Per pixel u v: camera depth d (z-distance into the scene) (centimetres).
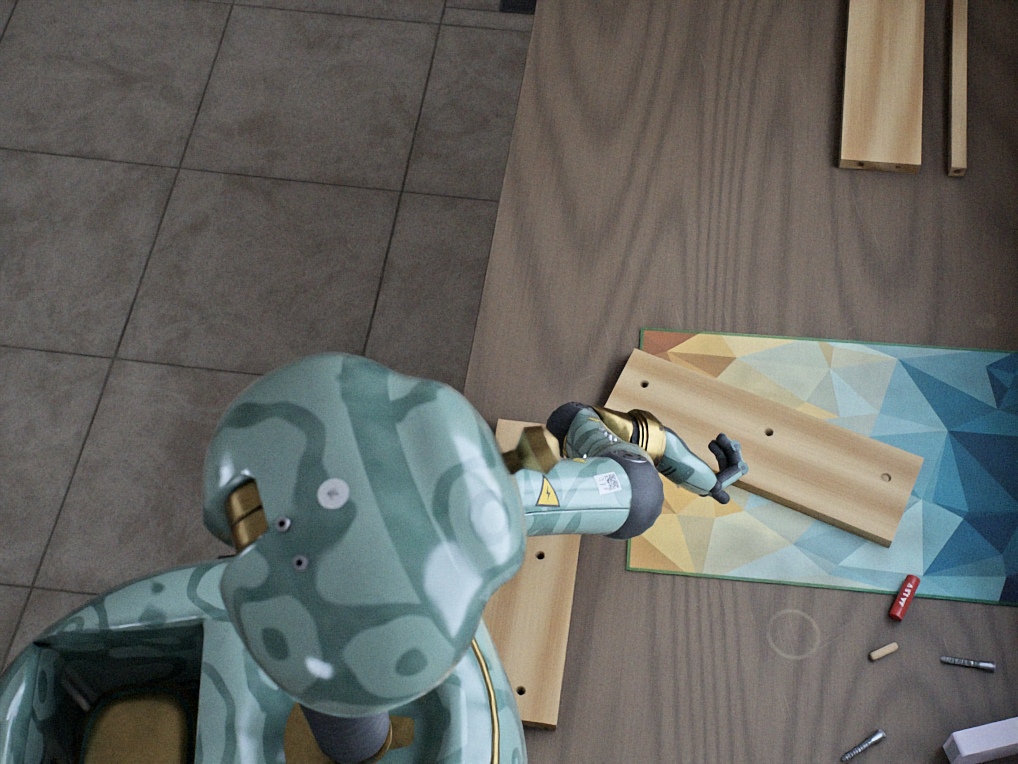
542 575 150.3
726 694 144.8
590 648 147.8
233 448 61.1
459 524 58.8
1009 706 143.5
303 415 60.4
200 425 251.5
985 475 156.5
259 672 86.3
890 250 172.8
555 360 166.4
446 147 283.0
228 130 287.1
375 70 294.3
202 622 88.6
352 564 57.1
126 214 276.7
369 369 63.1
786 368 164.4
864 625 148.2
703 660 146.7
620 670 146.5
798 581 150.7
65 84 294.7
